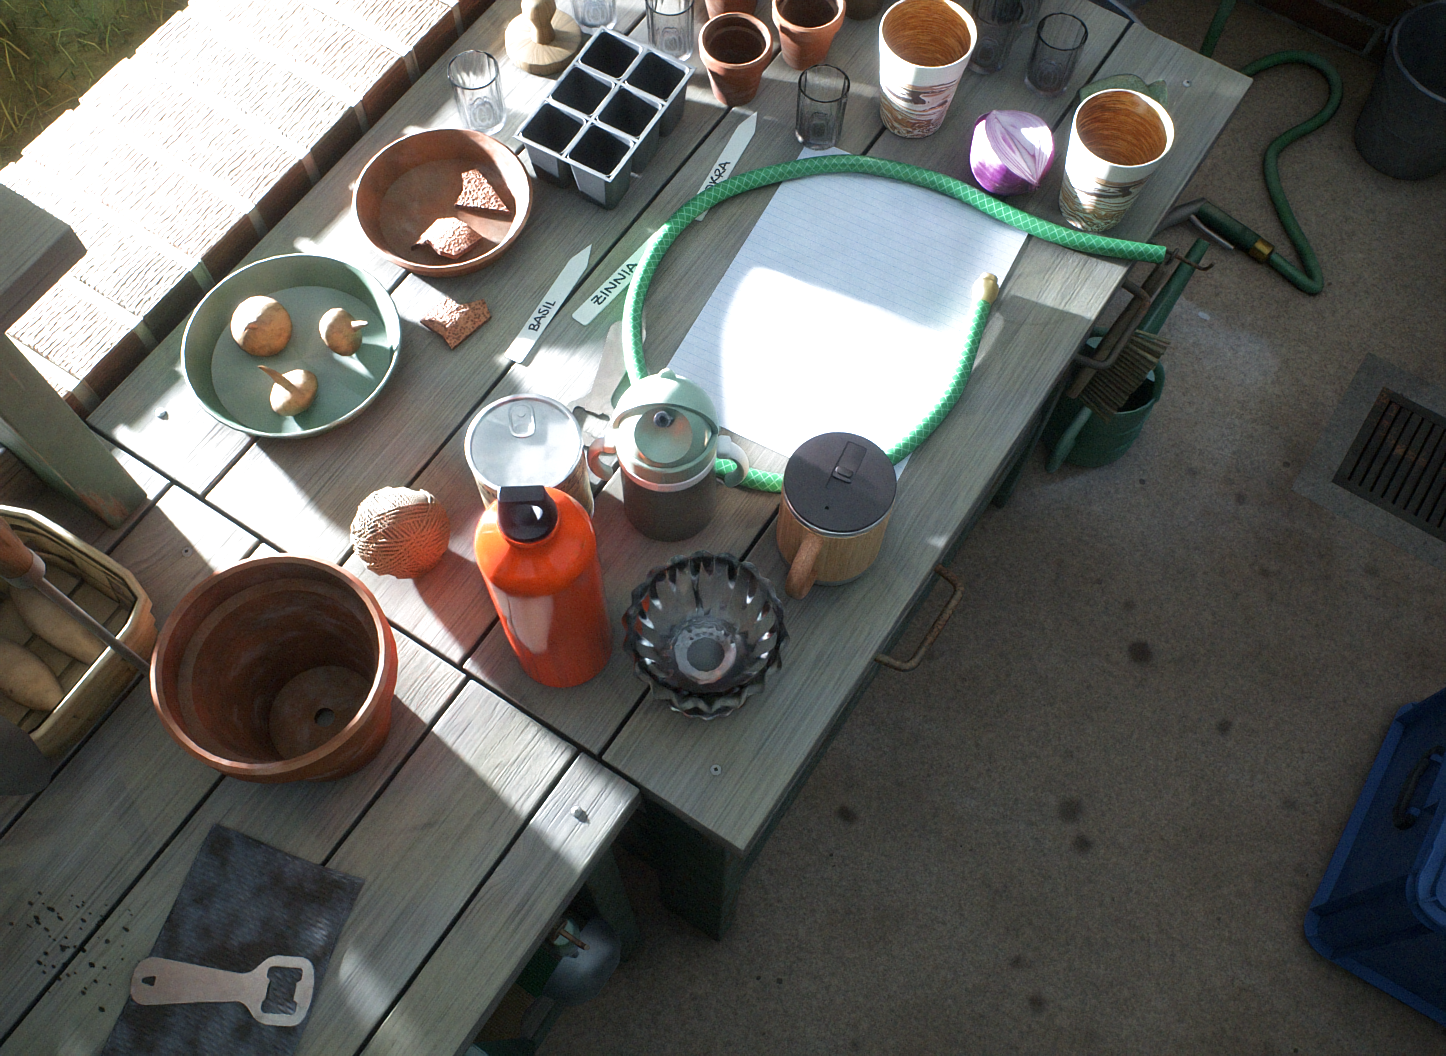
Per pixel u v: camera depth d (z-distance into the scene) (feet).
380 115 4.051
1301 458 6.757
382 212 3.819
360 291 3.702
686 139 3.961
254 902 3.086
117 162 3.833
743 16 3.888
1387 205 7.371
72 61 8.264
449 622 3.365
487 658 3.330
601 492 3.511
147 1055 2.956
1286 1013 5.723
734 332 3.702
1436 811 5.103
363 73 3.972
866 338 3.700
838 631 3.370
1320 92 7.672
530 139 3.788
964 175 3.924
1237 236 7.175
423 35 4.029
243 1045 2.967
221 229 3.749
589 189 3.790
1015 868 5.945
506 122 3.976
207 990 3.002
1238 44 7.802
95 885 3.104
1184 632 6.387
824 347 3.687
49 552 3.339
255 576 2.963
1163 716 6.225
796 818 6.018
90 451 3.192
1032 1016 5.704
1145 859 5.968
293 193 3.898
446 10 4.068
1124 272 3.801
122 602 3.374
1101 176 3.599
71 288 3.681
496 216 3.819
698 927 5.765
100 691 3.159
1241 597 6.461
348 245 3.799
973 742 6.164
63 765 3.226
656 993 5.720
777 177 3.863
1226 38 7.818
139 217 3.760
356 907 3.093
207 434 3.561
